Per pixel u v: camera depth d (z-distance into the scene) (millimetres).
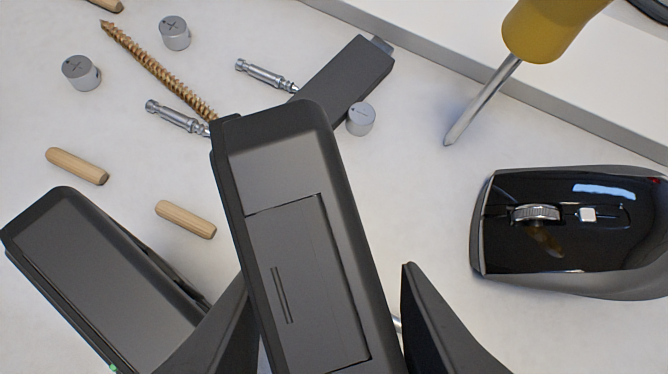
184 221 208
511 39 156
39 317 193
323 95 237
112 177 219
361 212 227
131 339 101
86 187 216
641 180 211
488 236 210
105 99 234
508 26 157
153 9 257
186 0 262
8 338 189
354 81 242
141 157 224
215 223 216
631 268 190
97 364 189
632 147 255
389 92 255
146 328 102
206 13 260
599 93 251
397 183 235
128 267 106
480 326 213
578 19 138
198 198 220
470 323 213
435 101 256
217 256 211
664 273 198
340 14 265
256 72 243
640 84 256
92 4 254
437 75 263
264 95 245
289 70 253
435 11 259
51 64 237
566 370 210
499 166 245
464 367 62
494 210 215
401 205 231
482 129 253
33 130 223
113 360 101
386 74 255
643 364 215
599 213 201
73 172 212
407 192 234
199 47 251
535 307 219
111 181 218
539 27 146
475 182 240
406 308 88
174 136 230
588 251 192
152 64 236
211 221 217
